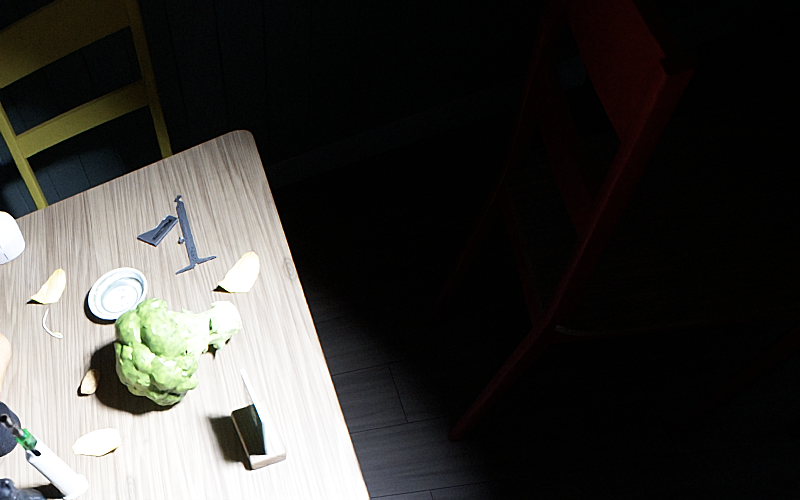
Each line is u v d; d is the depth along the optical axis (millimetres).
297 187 1698
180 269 805
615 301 822
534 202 929
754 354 1089
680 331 1153
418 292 1413
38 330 872
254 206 796
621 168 603
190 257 804
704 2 1287
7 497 653
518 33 1339
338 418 628
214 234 805
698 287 786
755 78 1288
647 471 1085
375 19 1304
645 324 798
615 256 846
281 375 677
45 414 801
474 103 1494
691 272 797
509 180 964
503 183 992
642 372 1152
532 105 861
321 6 1277
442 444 1252
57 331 855
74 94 1450
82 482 717
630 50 568
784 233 770
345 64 1396
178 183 875
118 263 859
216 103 1480
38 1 1256
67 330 847
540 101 798
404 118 1531
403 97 1477
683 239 817
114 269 858
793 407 1035
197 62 1383
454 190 1484
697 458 1062
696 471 1055
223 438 675
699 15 1312
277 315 711
